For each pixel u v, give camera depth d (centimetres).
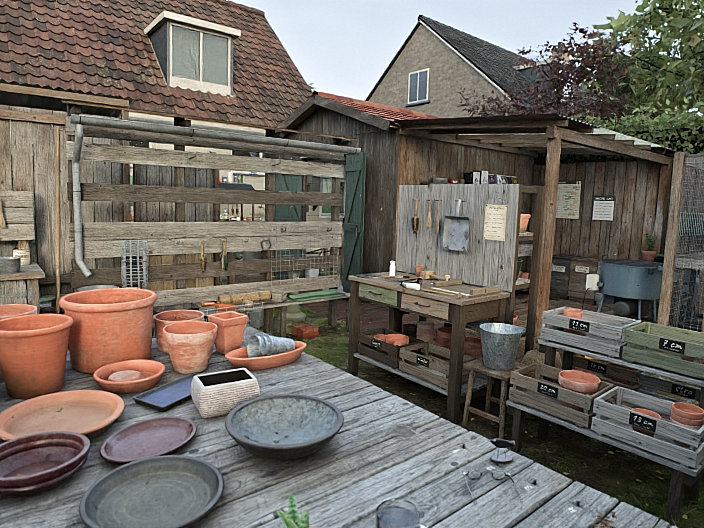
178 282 405.0
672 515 197.3
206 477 106.7
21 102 412.9
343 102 670.1
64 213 398.4
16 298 313.2
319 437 114.5
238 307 416.7
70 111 337.4
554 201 441.3
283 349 190.3
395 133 594.0
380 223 624.6
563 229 755.3
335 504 101.7
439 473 114.8
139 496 100.2
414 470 115.9
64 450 113.9
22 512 94.1
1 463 106.3
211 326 186.2
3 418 125.1
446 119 508.8
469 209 334.6
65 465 100.8
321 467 116.0
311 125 736.8
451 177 660.6
